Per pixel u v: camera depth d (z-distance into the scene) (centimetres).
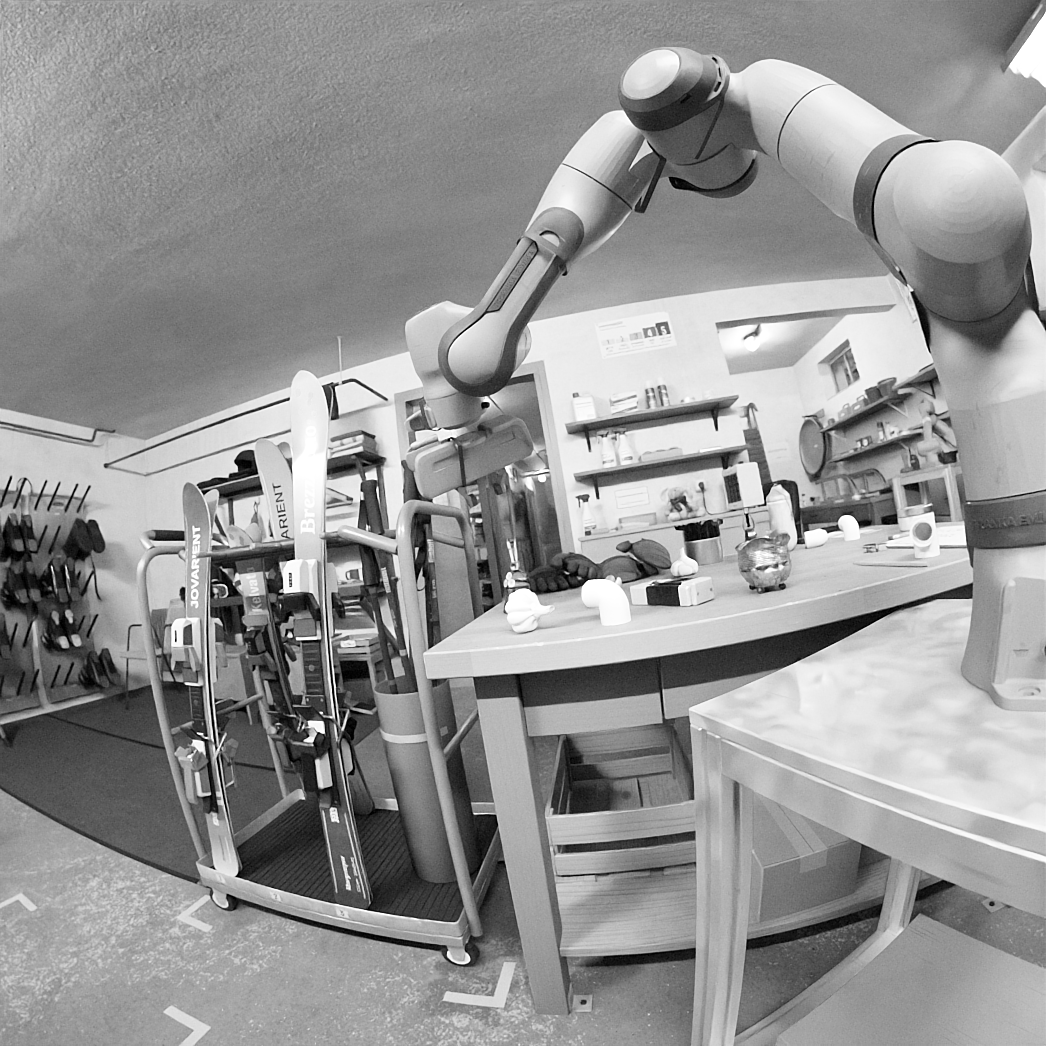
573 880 71.1
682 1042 40.0
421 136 134.5
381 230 183.8
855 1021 22.5
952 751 17.1
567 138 143.6
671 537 229.6
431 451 69.1
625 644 52.2
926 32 69.9
